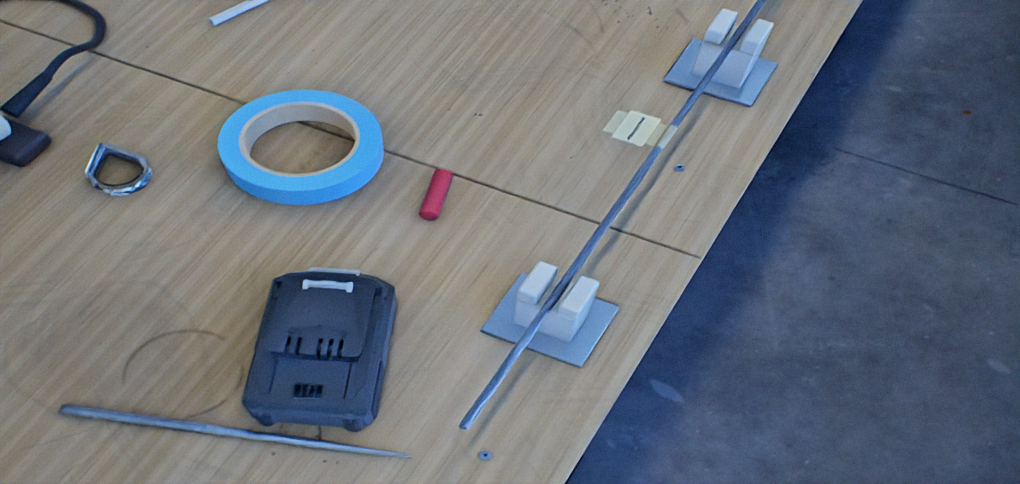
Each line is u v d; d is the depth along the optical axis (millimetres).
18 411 626
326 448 614
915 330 1661
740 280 1704
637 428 1551
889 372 1617
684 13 836
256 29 811
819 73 1971
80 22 810
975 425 1571
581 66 800
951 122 1912
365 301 626
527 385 647
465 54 803
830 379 1607
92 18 813
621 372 654
